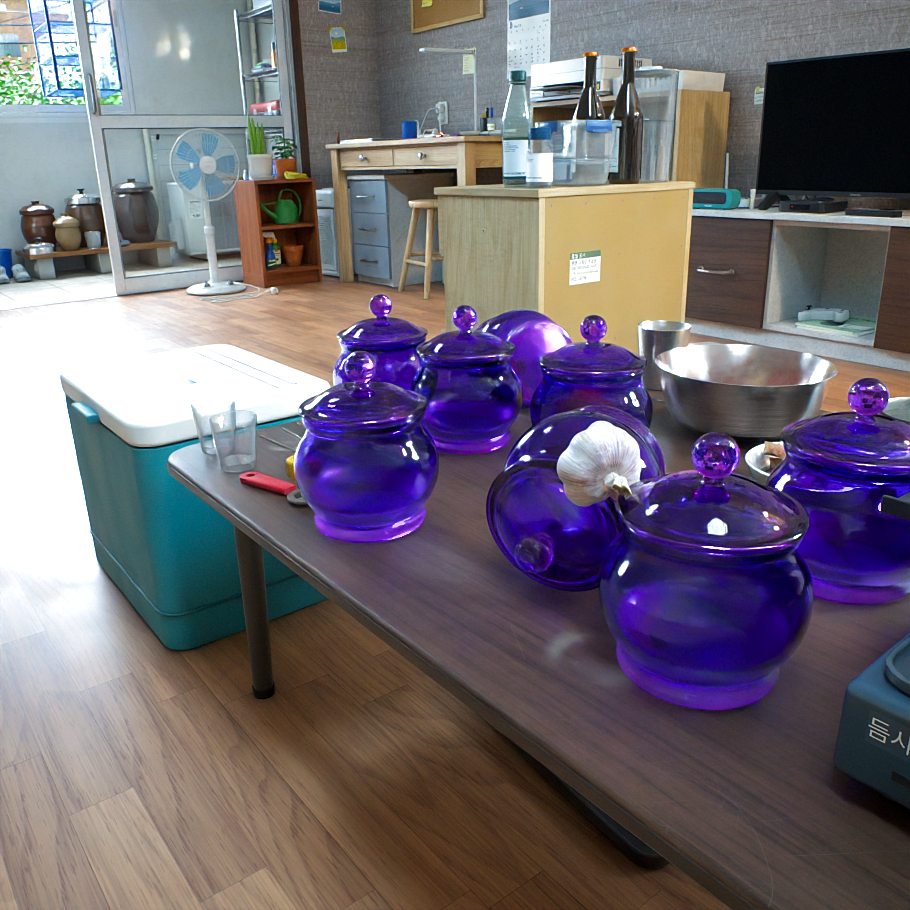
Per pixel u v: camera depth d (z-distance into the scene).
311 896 0.742
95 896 0.744
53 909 0.731
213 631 1.140
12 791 0.874
